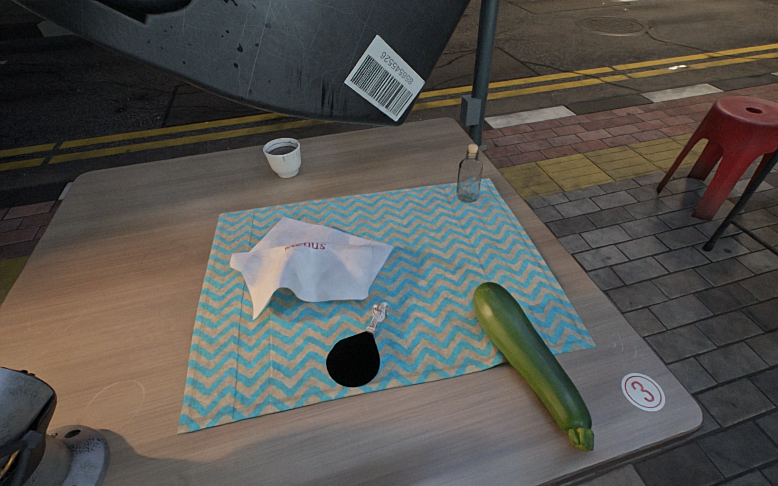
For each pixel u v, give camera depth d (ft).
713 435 3.572
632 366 1.459
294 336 1.575
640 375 1.430
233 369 1.473
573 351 1.510
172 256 1.938
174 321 1.650
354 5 0.350
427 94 9.276
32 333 1.619
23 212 6.227
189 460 1.251
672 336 4.335
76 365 1.507
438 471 1.214
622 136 7.634
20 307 1.721
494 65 10.584
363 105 0.421
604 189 6.378
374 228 2.052
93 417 1.358
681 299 4.704
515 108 8.610
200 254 1.945
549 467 1.216
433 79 9.936
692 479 3.312
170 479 1.212
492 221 2.075
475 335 1.562
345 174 2.447
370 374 1.423
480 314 1.487
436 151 2.630
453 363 1.474
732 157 5.172
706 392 3.863
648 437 1.275
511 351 1.387
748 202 6.050
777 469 3.360
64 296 1.762
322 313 1.656
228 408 1.365
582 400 1.271
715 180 5.416
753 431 3.589
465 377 1.440
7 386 1.015
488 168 2.465
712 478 3.315
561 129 7.902
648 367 1.455
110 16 0.309
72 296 1.761
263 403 1.375
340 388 1.410
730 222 4.900
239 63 0.346
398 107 0.449
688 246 5.381
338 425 1.322
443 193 2.267
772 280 4.893
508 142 7.552
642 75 9.882
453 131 2.832
